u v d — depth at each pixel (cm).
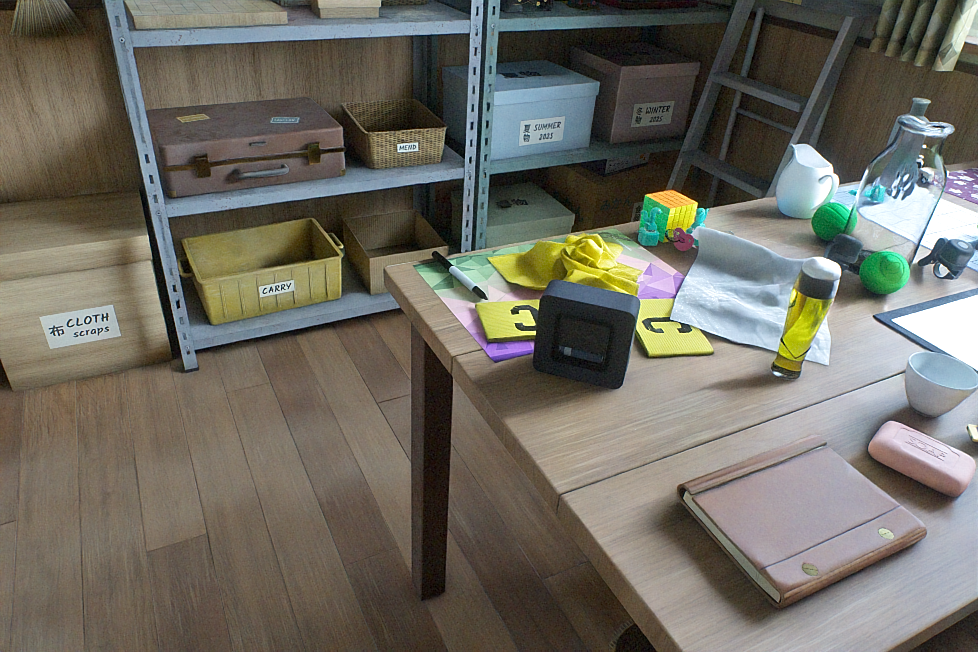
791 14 206.3
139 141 161.6
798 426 79.0
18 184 191.2
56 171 193.7
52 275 175.7
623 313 77.3
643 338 91.1
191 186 175.6
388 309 217.8
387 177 194.8
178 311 186.8
